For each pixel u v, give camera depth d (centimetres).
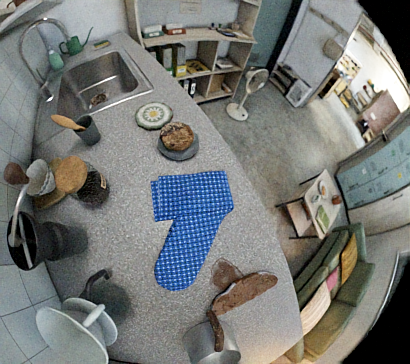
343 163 122.0
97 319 13.6
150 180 34.1
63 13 39.9
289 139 146.5
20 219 14.7
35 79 35.1
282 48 127.5
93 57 58.9
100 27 65.1
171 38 73.5
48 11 31.4
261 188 124.9
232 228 30.0
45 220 30.1
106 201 32.4
